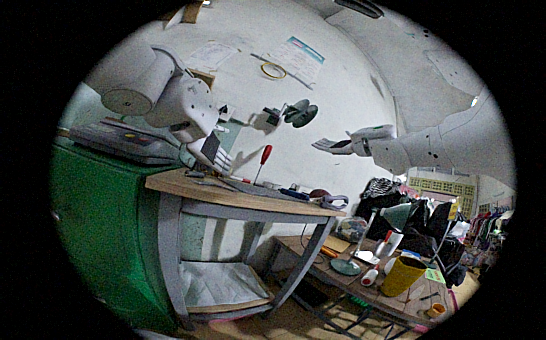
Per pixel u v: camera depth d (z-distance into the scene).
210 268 0.487
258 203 0.203
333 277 0.391
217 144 0.292
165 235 0.142
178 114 0.127
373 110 1.396
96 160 0.064
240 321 0.287
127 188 0.095
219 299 0.299
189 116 0.133
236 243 0.650
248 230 0.680
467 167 0.055
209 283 0.378
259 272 0.777
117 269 0.064
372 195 1.252
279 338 0.202
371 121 1.352
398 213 0.363
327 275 0.414
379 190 1.275
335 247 0.722
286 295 0.349
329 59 0.804
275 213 0.253
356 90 1.101
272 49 0.506
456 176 2.435
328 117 0.875
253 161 0.634
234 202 0.181
